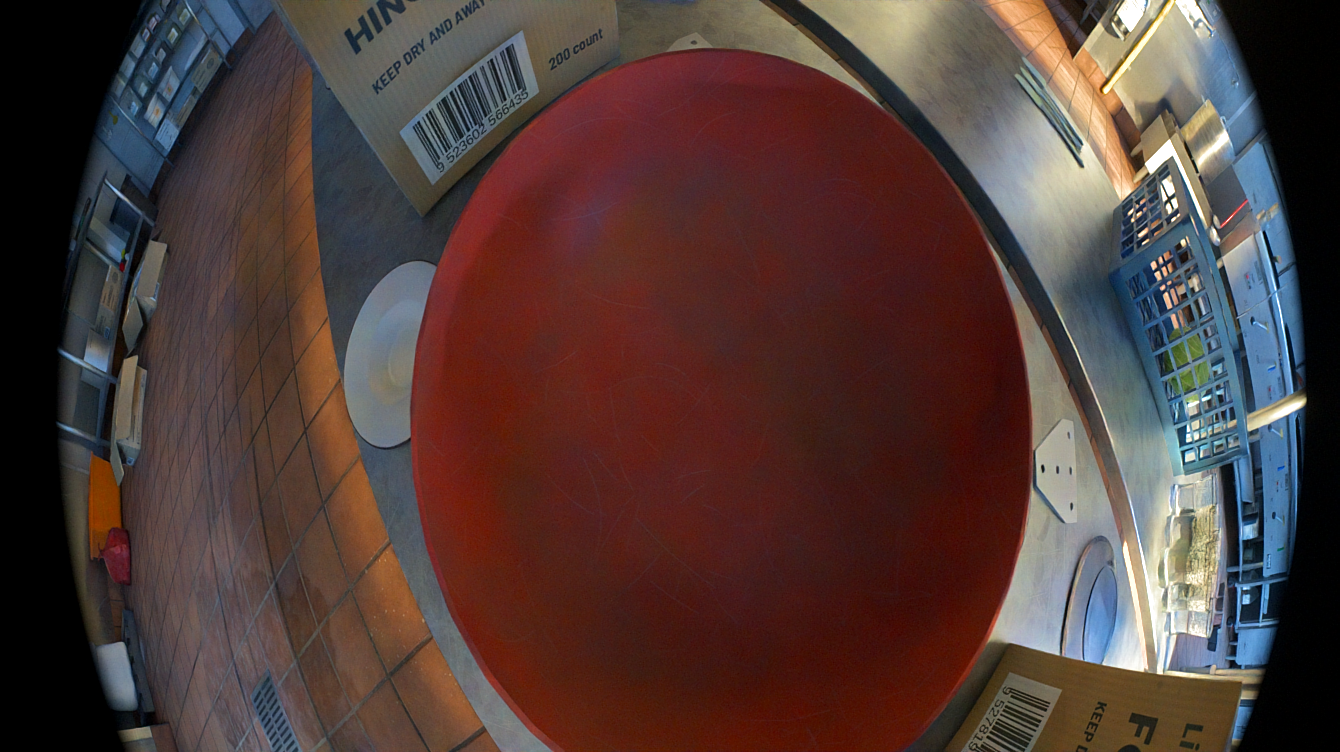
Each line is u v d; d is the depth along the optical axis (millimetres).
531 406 238
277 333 590
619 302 279
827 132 227
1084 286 388
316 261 631
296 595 471
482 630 139
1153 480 319
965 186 431
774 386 276
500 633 149
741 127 244
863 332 272
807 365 280
